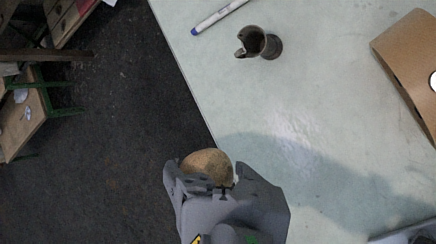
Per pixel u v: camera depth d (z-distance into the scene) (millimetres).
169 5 367
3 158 2262
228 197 172
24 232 2384
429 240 199
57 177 1930
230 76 339
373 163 276
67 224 1956
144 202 1540
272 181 330
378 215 277
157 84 1402
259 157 335
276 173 327
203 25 338
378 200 276
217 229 154
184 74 370
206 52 350
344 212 295
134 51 1448
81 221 1858
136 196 1563
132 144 1527
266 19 310
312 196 310
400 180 264
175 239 1472
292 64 304
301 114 306
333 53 282
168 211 1468
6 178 2414
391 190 269
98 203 1735
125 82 1500
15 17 1512
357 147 282
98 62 1584
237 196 177
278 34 307
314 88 296
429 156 247
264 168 333
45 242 2189
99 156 1669
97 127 1646
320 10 282
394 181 267
